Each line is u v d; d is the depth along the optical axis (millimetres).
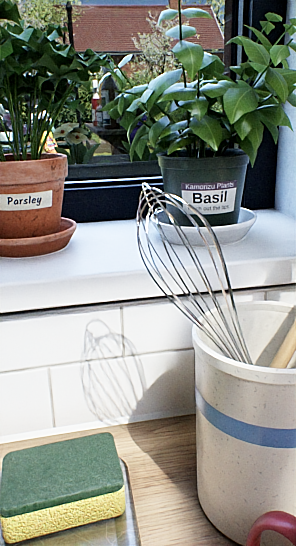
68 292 435
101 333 466
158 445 465
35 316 448
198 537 369
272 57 387
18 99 545
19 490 373
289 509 338
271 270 466
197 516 386
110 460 398
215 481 359
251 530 292
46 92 497
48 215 497
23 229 490
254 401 316
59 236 493
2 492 372
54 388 474
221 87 446
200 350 339
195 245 508
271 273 467
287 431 318
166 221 579
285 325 404
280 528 275
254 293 483
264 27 508
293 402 311
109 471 387
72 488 372
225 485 351
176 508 394
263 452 326
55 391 476
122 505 383
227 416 331
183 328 480
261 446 325
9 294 426
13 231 491
